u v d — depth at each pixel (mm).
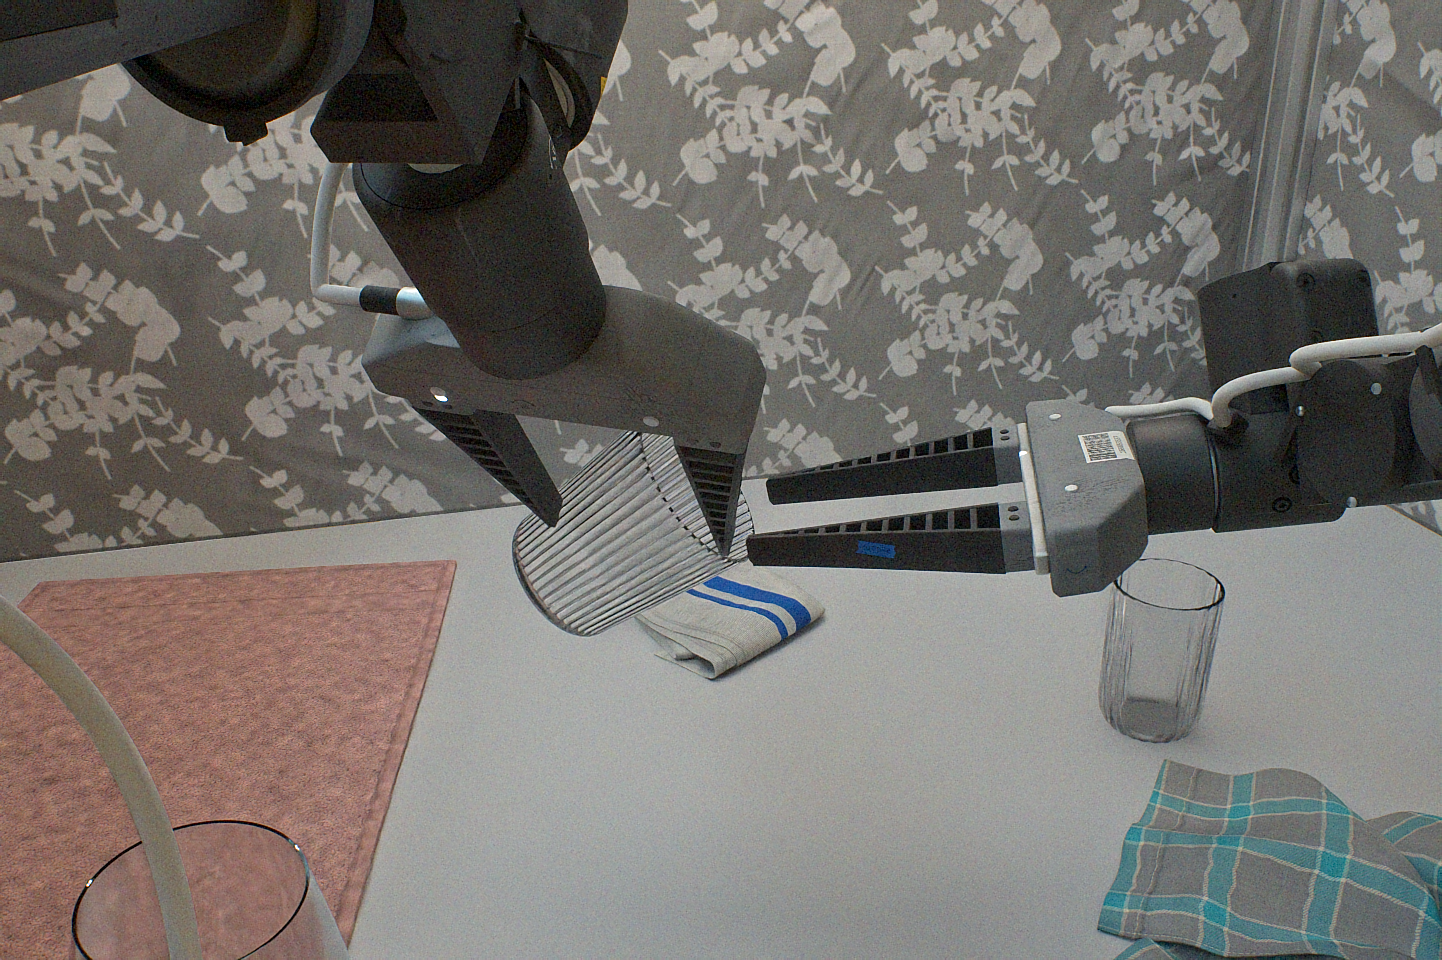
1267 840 581
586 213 960
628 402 386
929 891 591
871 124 985
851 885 597
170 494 972
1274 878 568
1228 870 570
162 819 239
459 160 283
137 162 866
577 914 582
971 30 972
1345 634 812
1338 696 742
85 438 938
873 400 1089
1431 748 688
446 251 309
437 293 330
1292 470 468
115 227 881
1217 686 756
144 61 234
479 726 734
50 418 925
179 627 848
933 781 674
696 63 932
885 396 1090
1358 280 457
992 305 1078
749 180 980
